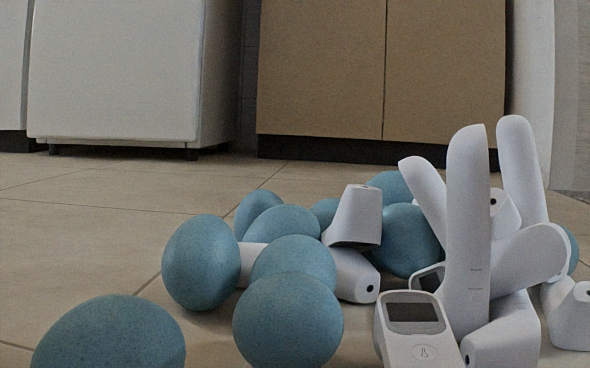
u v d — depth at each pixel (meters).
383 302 0.276
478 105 1.504
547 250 0.284
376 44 1.512
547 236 0.284
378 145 1.608
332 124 1.558
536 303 0.394
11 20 1.462
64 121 1.394
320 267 0.337
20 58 1.475
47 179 0.988
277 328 0.237
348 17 1.508
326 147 1.625
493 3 1.453
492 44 1.473
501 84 1.487
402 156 1.605
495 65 1.481
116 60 1.355
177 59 1.338
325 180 1.165
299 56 1.540
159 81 1.351
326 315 0.240
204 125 1.461
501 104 1.496
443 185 0.381
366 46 1.515
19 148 1.576
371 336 0.335
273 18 1.531
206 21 1.386
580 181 1.199
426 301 0.277
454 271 0.288
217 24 1.512
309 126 1.566
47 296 0.364
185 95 1.349
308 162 1.588
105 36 1.348
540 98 1.278
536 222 0.394
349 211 0.387
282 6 1.523
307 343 0.235
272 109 1.570
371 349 0.315
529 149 0.397
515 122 0.401
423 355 0.231
